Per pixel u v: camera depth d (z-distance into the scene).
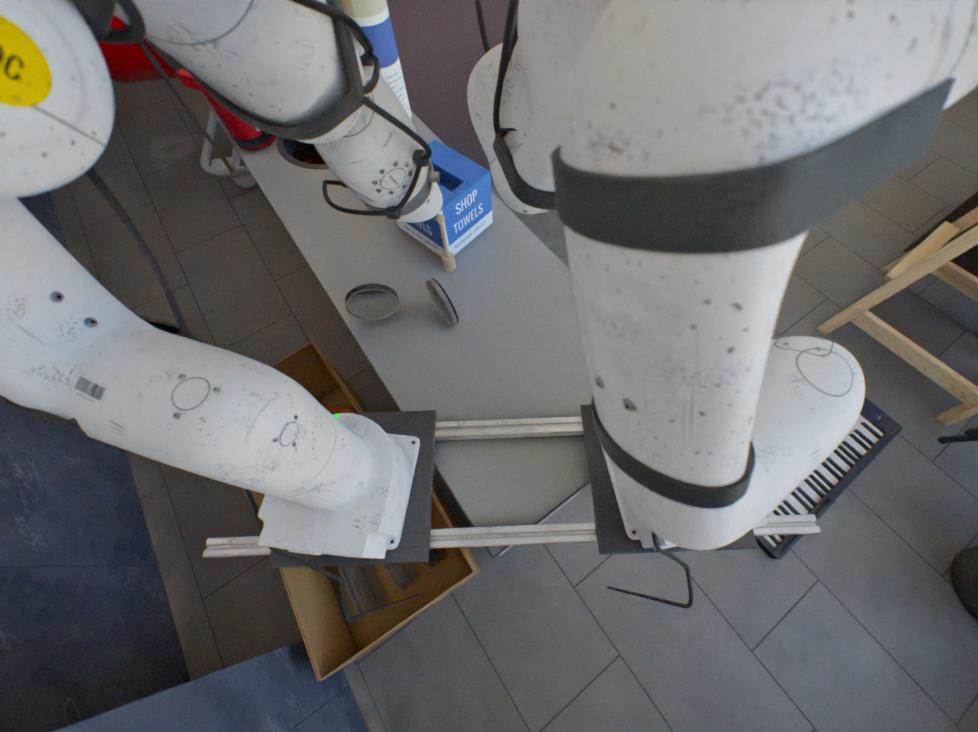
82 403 0.237
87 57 0.124
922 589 1.188
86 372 0.238
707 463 0.157
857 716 1.059
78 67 0.121
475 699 1.081
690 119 0.089
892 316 1.614
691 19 0.085
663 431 0.156
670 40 0.087
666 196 0.097
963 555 1.192
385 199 0.349
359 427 0.437
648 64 0.090
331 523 0.393
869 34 0.085
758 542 1.230
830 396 0.228
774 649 1.125
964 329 1.584
